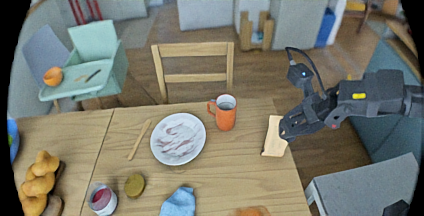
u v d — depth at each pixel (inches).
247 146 25.52
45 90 36.16
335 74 84.23
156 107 30.56
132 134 27.19
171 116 28.09
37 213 17.56
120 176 23.05
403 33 39.65
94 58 50.72
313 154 58.31
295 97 74.79
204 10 107.55
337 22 93.36
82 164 24.07
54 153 25.12
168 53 35.25
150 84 81.83
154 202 21.03
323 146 60.02
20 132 27.63
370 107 11.21
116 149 25.59
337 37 107.59
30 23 59.57
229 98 26.72
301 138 62.29
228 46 34.38
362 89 11.56
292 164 23.66
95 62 40.96
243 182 22.36
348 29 115.45
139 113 29.80
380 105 11.11
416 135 36.76
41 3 63.63
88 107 73.86
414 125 37.47
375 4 141.23
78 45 47.26
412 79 37.32
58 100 77.32
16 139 23.52
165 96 40.52
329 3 93.48
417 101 9.16
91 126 28.29
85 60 50.45
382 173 21.45
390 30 44.78
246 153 24.84
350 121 66.12
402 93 9.94
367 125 54.93
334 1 89.14
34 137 26.97
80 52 48.63
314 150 59.21
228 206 20.66
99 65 40.89
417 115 9.44
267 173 23.00
